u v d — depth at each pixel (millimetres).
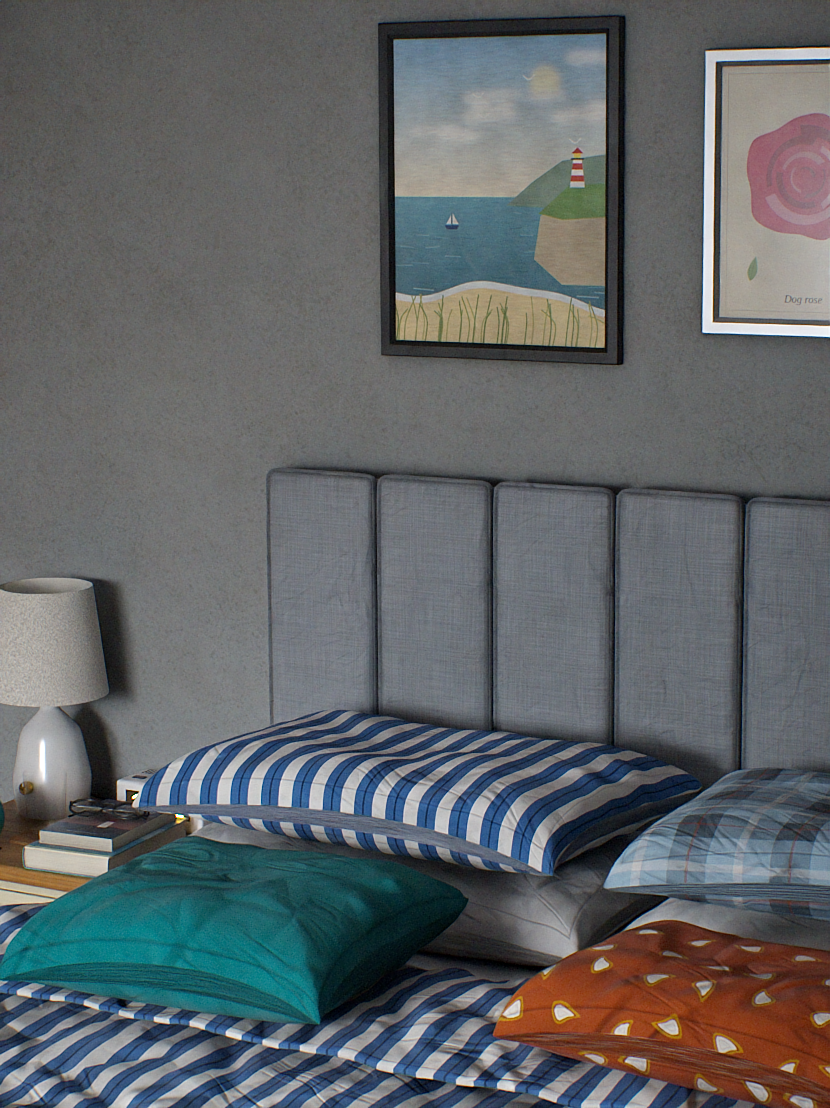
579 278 3635
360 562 3813
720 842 3038
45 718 4068
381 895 2982
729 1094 2597
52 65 4045
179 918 2865
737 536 3510
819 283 3458
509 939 3203
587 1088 2670
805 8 3418
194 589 4062
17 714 4283
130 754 4177
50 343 4130
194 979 2838
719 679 3543
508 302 3697
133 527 4104
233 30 3868
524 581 3677
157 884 2961
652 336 3602
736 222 3504
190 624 4077
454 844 3207
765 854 3005
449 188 3716
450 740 3509
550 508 3640
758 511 3485
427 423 3805
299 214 3860
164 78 3943
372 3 3743
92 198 4045
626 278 3608
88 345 4093
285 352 3910
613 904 3305
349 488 3804
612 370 3641
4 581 4253
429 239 3746
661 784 3407
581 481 3692
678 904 3141
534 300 3676
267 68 3849
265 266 3904
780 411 3524
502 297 3700
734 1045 2571
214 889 2937
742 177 3490
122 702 4169
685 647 3561
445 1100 2723
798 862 2986
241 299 3935
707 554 3526
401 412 3824
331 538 3830
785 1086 2538
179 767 3456
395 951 2977
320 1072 2810
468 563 3719
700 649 3551
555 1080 2692
